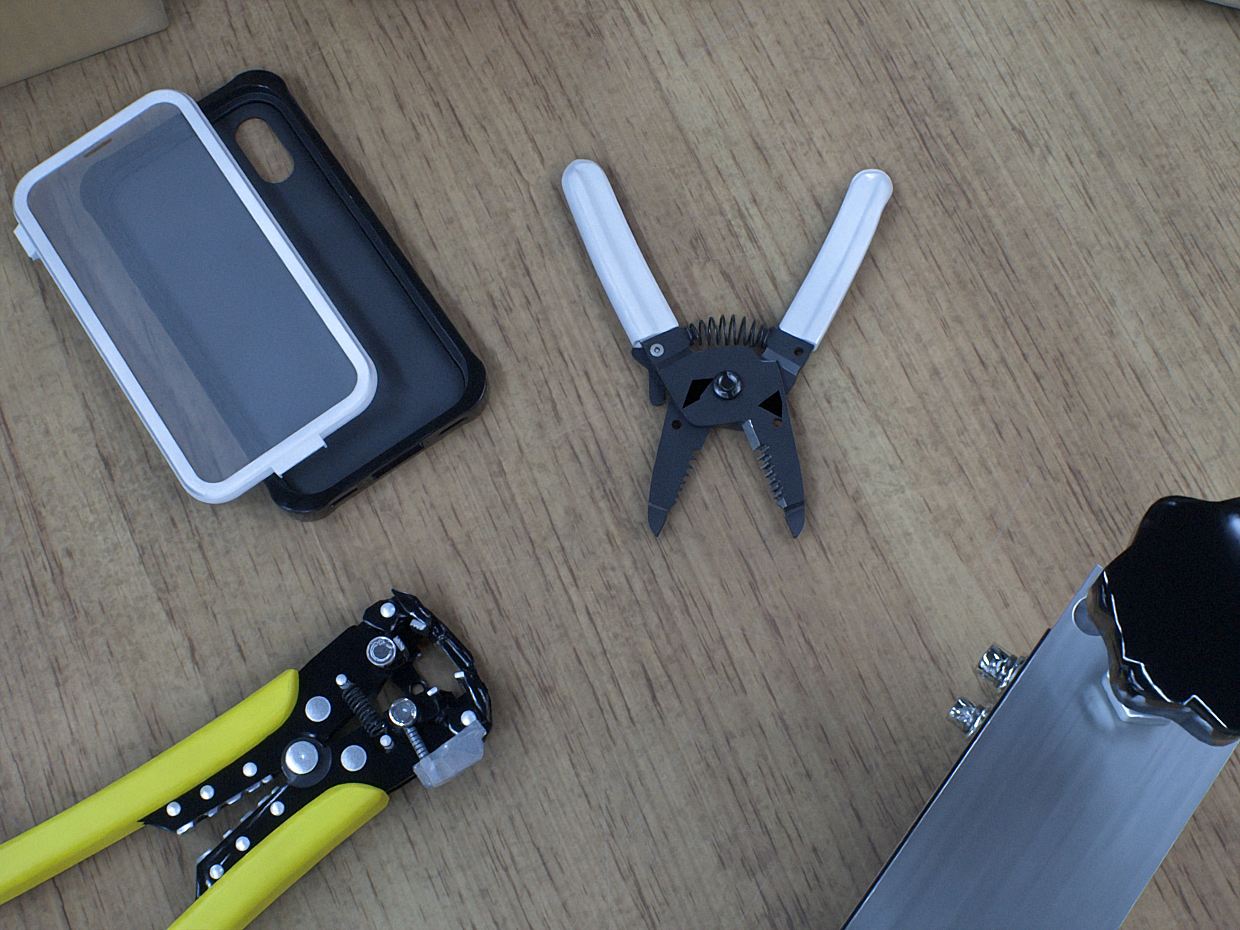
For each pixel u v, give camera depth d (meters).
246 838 0.609
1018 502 0.652
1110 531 0.648
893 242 0.683
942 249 0.682
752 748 0.628
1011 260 0.680
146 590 0.650
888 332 0.672
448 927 0.613
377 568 0.651
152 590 0.650
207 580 0.651
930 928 0.426
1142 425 0.659
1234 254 0.678
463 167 0.697
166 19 0.713
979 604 0.641
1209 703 0.365
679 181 0.693
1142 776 0.435
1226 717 0.364
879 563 0.647
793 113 0.700
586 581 0.647
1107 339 0.669
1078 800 0.434
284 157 0.700
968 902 0.427
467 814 0.624
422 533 0.654
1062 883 0.428
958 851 0.431
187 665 0.642
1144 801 0.433
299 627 0.645
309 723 0.621
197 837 0.624
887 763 0.626
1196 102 0.697
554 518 0.655
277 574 0.651
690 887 0.615
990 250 0.681
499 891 0.616
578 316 0.677
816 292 0.669
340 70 0.711
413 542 0.653
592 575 0.648
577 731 0.632
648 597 0.645
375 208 0.693
